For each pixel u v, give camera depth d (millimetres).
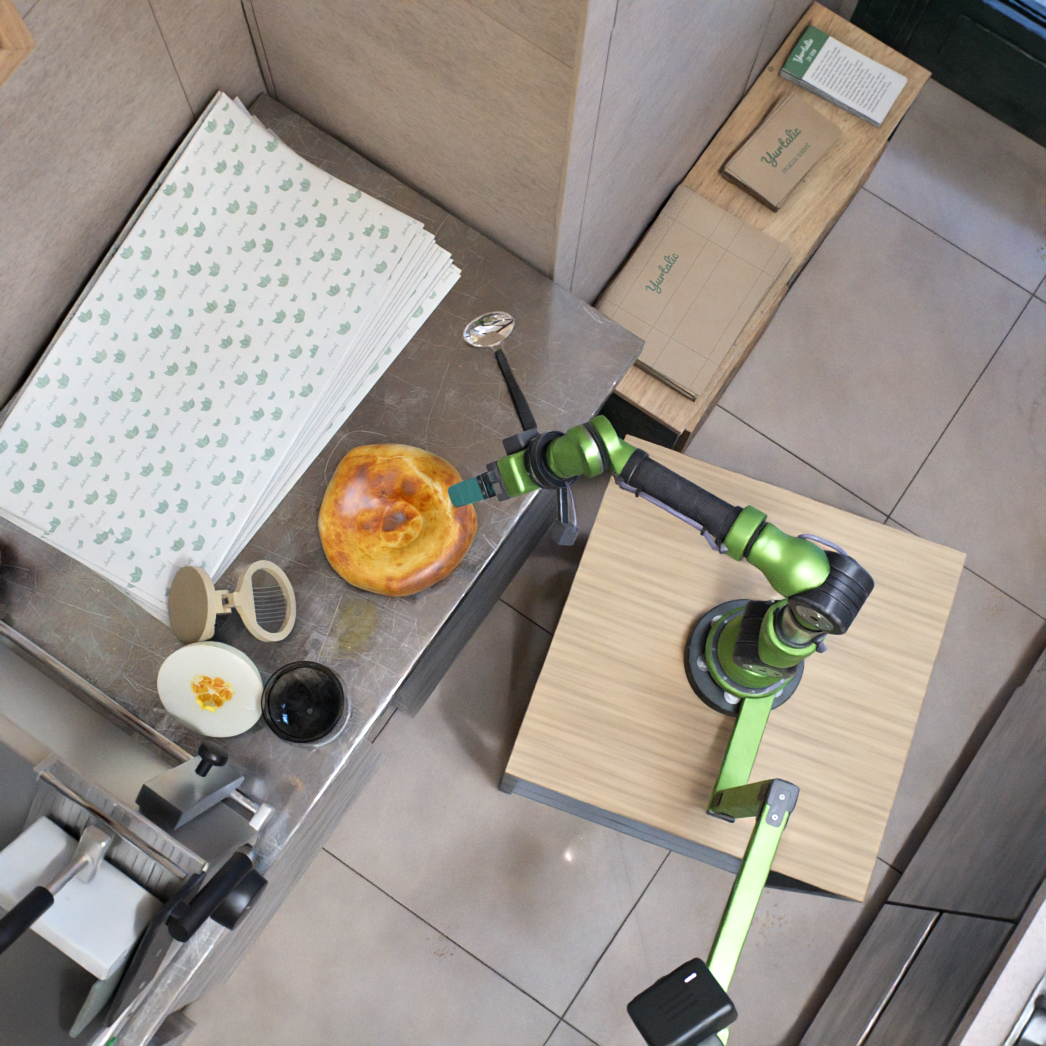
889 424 2912
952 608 2832
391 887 2684
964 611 2831
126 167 1886
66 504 1935
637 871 2703
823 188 2553
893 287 2978
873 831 2002
